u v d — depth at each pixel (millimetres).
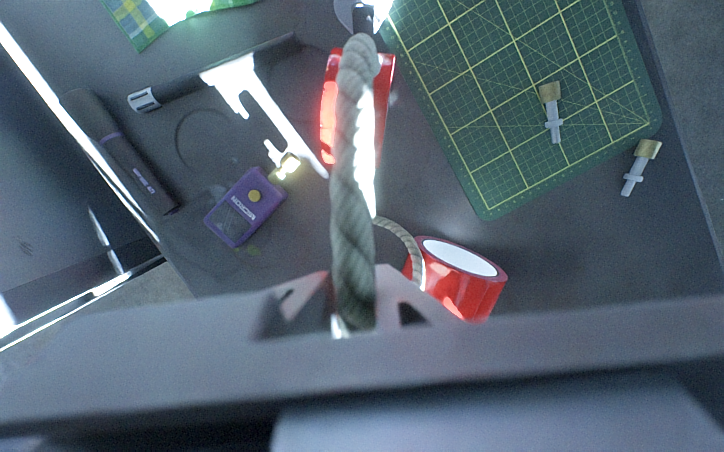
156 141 376
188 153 378
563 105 341
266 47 325
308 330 61
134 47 348
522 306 408
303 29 337
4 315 302
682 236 374
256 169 356
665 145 349
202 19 339
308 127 363
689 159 352
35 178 389
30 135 409
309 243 400
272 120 363
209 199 391
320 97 354
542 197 371
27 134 406
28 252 345
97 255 411
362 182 77
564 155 354
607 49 325
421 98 346
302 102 356
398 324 70
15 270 327
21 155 387
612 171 359
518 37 326
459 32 328
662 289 393
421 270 281
